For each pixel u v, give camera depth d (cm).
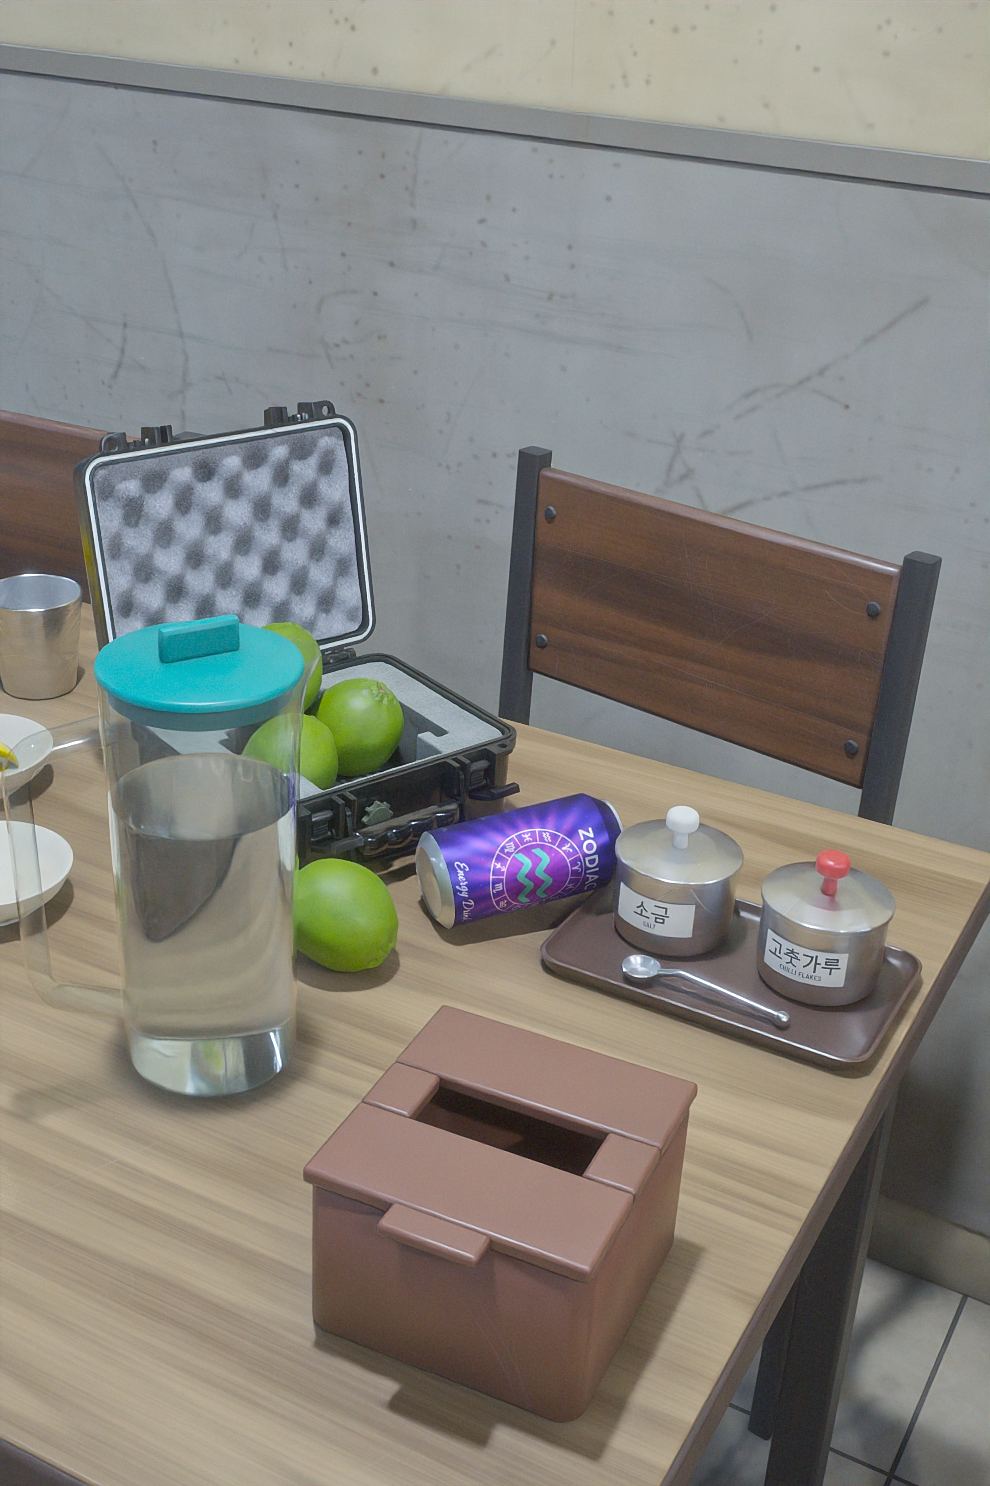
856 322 145.6
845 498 152.0
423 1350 72.8
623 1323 74.5
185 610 115.6
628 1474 69.4
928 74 135.8
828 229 143.8
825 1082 92.7
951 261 140.0
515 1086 76.6
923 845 116.2
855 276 144.2
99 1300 76.3
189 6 165.2
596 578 143.2
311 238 168.1
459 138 156.6
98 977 98.0
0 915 99.7
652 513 137.6
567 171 152.9
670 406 156.7
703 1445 73.5
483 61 153.1
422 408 169.4
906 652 127.6
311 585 121.5
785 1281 81.1
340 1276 73.1
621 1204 70.1
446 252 161.6
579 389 160.4
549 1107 75.4
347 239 166.2
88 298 184.1
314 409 118.0
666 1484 69.4
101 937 101.6
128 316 182.5
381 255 165.1
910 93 137.0
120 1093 89.0
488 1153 72.5
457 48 153.8
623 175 150.5
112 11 169.5
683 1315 77.2
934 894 110.6
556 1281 67.9
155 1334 74.7
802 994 97.7
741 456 155.2
